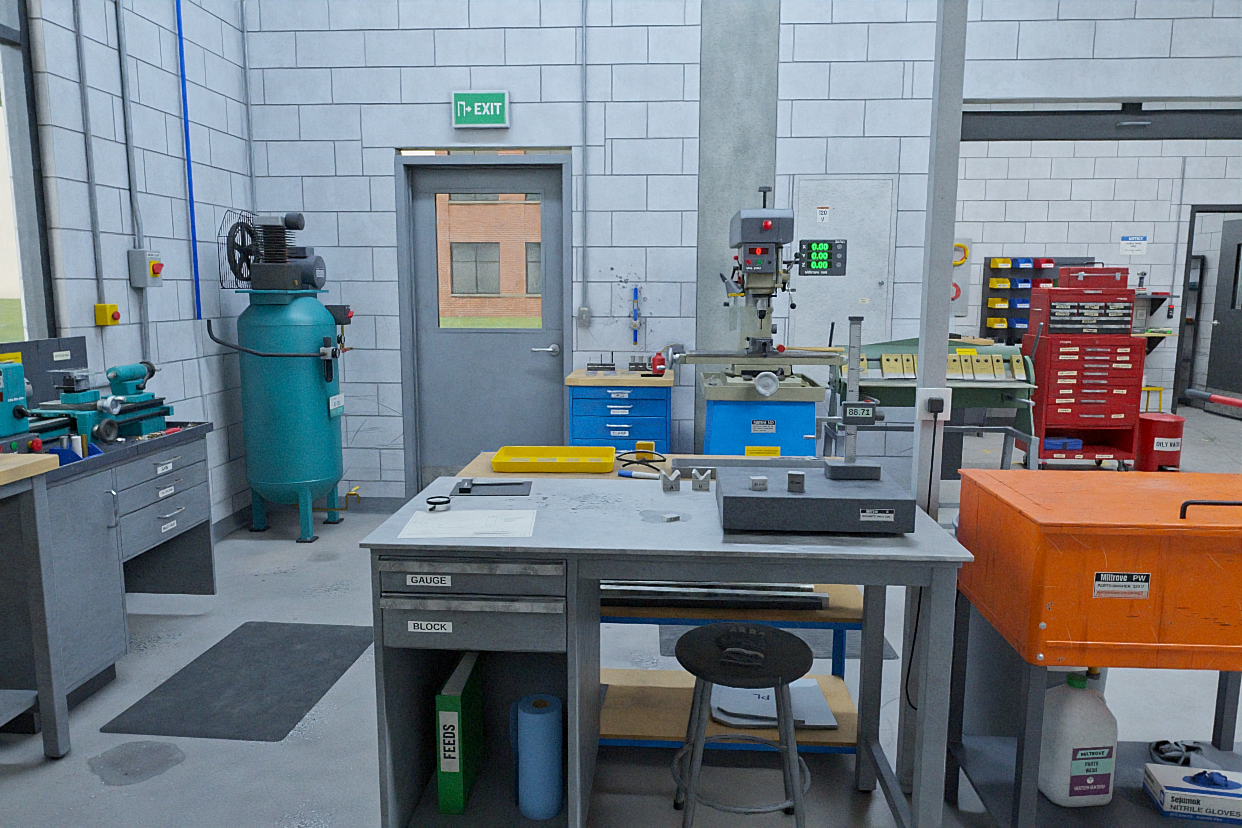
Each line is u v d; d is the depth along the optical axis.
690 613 2.425
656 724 2.546
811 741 2.456
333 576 4.124
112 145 3.784
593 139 4.873
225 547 4.572
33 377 3.251
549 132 4.882
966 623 2.264
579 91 4.840
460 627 1.795
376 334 5.118
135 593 3.888
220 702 2.859
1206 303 9.933
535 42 4.816
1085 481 2.107
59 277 3.499
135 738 2.649
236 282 4.397
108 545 2.926
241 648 3.283
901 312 4.909
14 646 2.625
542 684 2.431
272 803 2.320
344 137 4.955
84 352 3.532
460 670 2.143
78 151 3.568
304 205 5.026
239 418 4.930
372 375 5.149
